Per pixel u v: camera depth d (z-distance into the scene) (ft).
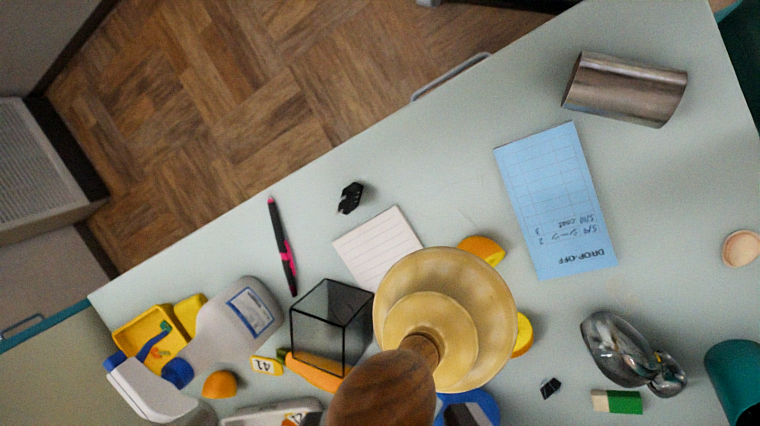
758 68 2.715
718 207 1.153
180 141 5.418
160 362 2.407
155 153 5.656
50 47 5.173
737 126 1.075
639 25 1.076
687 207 1.180
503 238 1.409
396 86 4.138
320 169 1.577
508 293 0.695
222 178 5.378
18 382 2.129
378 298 0.750
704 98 1.080
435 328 0.545
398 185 1.482
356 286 1.709
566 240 1.299
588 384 1.483
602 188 1.243
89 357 2.434
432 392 0.340
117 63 5.346
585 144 1.218
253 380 2.172
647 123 1.045
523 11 3.523
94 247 6.727
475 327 0.563
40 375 2.214
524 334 1.379
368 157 1.487
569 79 1.173
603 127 1.186
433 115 1.350
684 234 1.206
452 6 3.706
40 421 2.143
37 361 2.226
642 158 1.178
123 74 5.374
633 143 1.173
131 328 2.389
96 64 5.483
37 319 5.742
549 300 1.427
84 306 2.543
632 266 1.289
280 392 2.126
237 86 4.811
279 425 2.204
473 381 0.688
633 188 1.213
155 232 6.222
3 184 5.173
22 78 5.470
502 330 0.670
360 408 0.272
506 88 1.243
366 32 4.061
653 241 1.243
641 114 1.025
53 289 6.037
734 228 1.156
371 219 1.548
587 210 1.246
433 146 1.386
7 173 5.253
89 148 6.105
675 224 1.206
